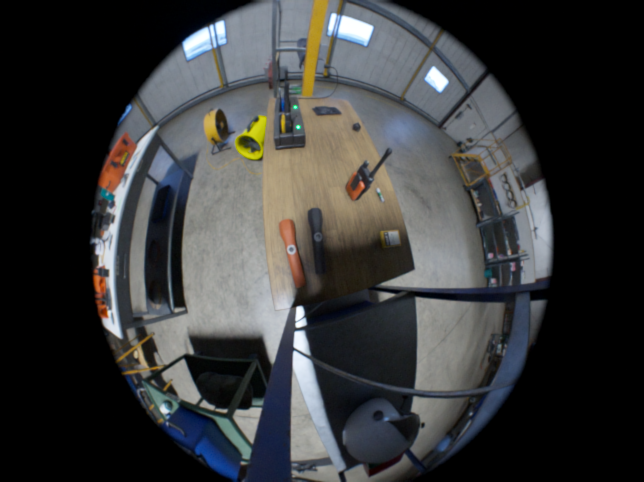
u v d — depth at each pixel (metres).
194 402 0.576
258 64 1.371
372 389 0.319
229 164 1.329
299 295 0.351
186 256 1.037
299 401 0.955
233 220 1.224
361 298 0.782
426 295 0.360
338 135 0.495
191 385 0.667
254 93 1.734
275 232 0.371
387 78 2.023
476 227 2.285
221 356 0.918
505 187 1.182
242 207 1.266
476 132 2.596
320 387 0.300
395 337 0.371
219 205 1.220
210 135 1.005
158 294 0.654
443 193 2.025
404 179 1.781
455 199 2.148
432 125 3.146
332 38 0.992
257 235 1.245
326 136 0.481
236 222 1.227
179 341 0.798
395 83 2.129
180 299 0.926
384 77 2.012
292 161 0.426
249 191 1.312
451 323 1.487
